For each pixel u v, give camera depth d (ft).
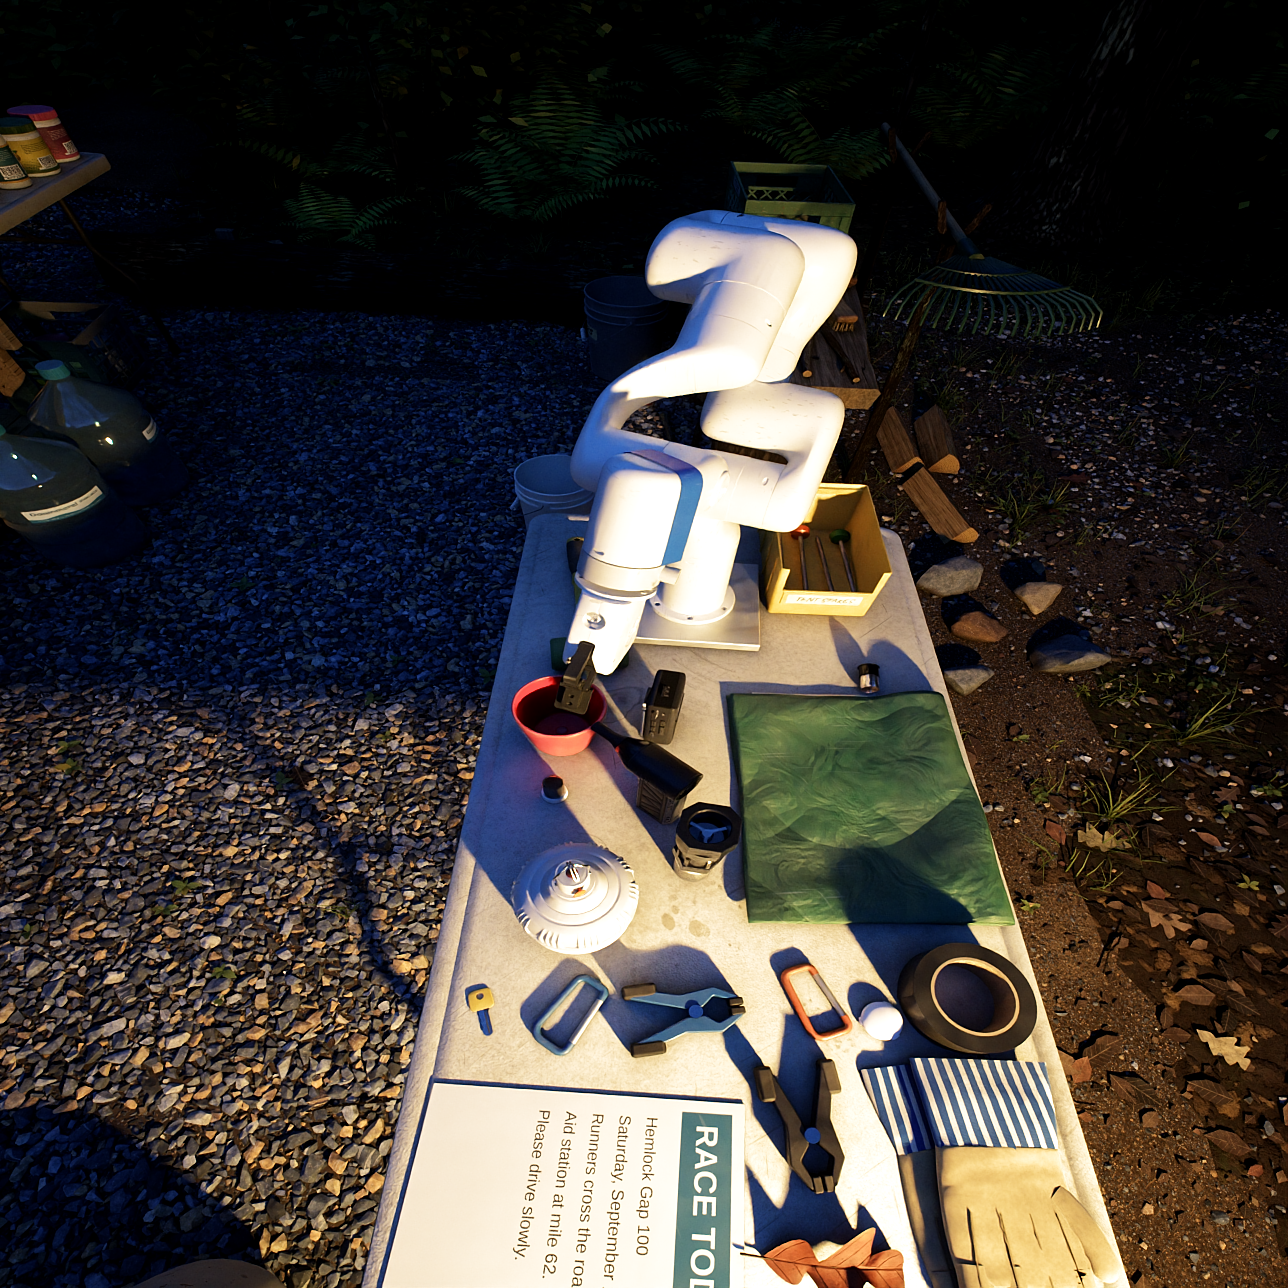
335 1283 3.565
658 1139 2.148
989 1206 2.028
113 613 6.381
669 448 2.136
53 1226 3.666
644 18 18.244
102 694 5.815
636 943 2.528
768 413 2.655
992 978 2.433
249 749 5.544
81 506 6.198
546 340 10.107
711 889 2.669
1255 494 8.415
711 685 3.305
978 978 2.505
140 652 6.126
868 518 3.673
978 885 2.636
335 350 9.661
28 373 8.125
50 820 5.089
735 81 16.146
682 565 3.161
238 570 6.808
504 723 3.114
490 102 15.530
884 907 2.608
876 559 3.509
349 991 4.453
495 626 6.486
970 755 5.809
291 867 4.948
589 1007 2.384
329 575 6.842
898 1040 2.363
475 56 14.321
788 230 2.415
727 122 15.415
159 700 5.817
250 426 8.369
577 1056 2.288
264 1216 3.726
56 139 7.274
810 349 5.907
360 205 12.535
